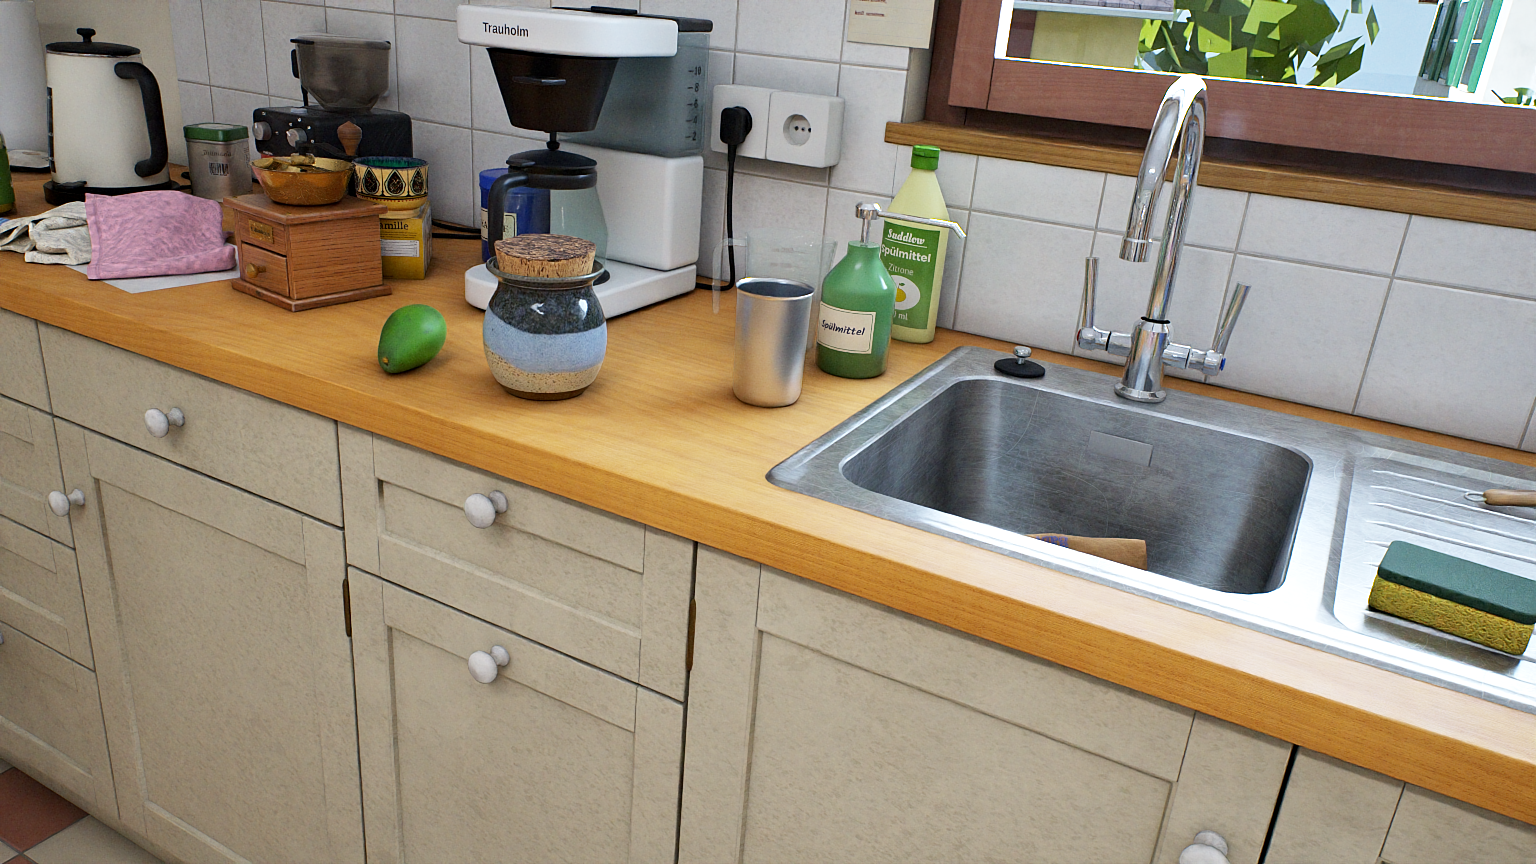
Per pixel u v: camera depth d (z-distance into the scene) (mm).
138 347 1179
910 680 837
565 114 1209
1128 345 1161
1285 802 719
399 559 1098
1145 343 1144
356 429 1073
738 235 1485
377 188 1339
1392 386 1151
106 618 1423
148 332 1162
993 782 835
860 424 1035
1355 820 700
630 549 941
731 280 1453
